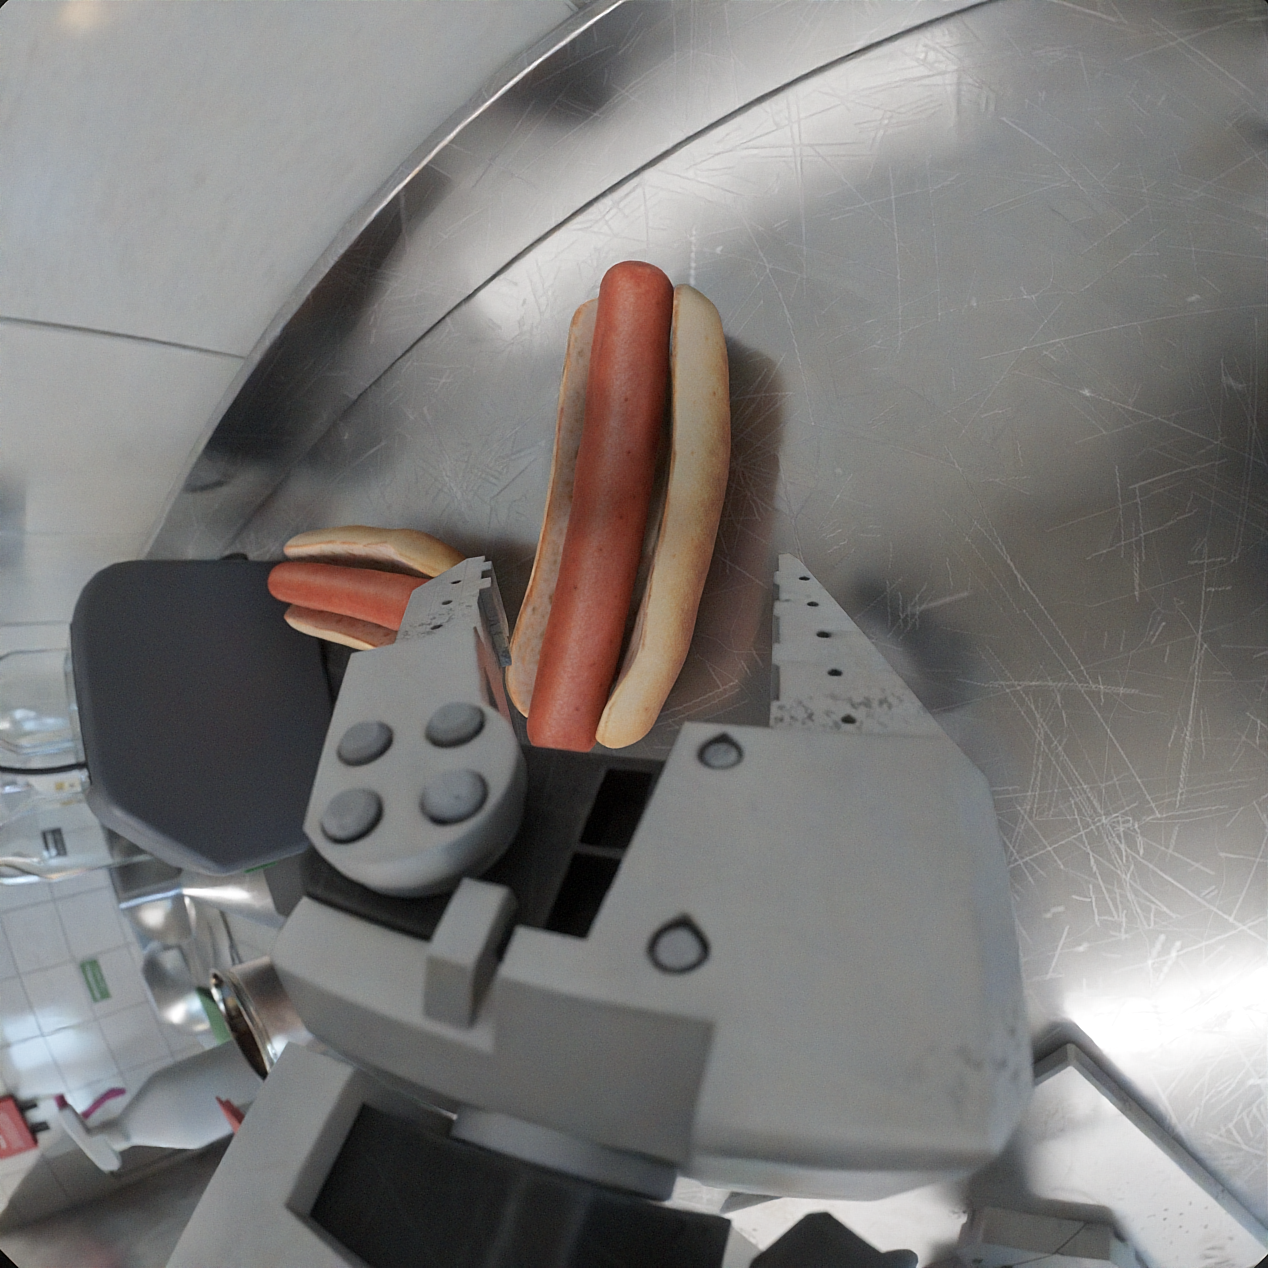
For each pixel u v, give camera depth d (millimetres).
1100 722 109
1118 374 101
